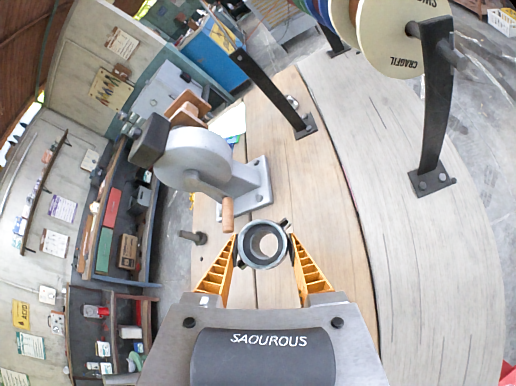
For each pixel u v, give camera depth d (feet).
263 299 1.007
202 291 0.383
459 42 2.055
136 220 7.699
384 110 0.902
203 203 1.646
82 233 5.490
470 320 0.346
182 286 5.433
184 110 0.951
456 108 2.227
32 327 2.719
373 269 0.726
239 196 1.331
